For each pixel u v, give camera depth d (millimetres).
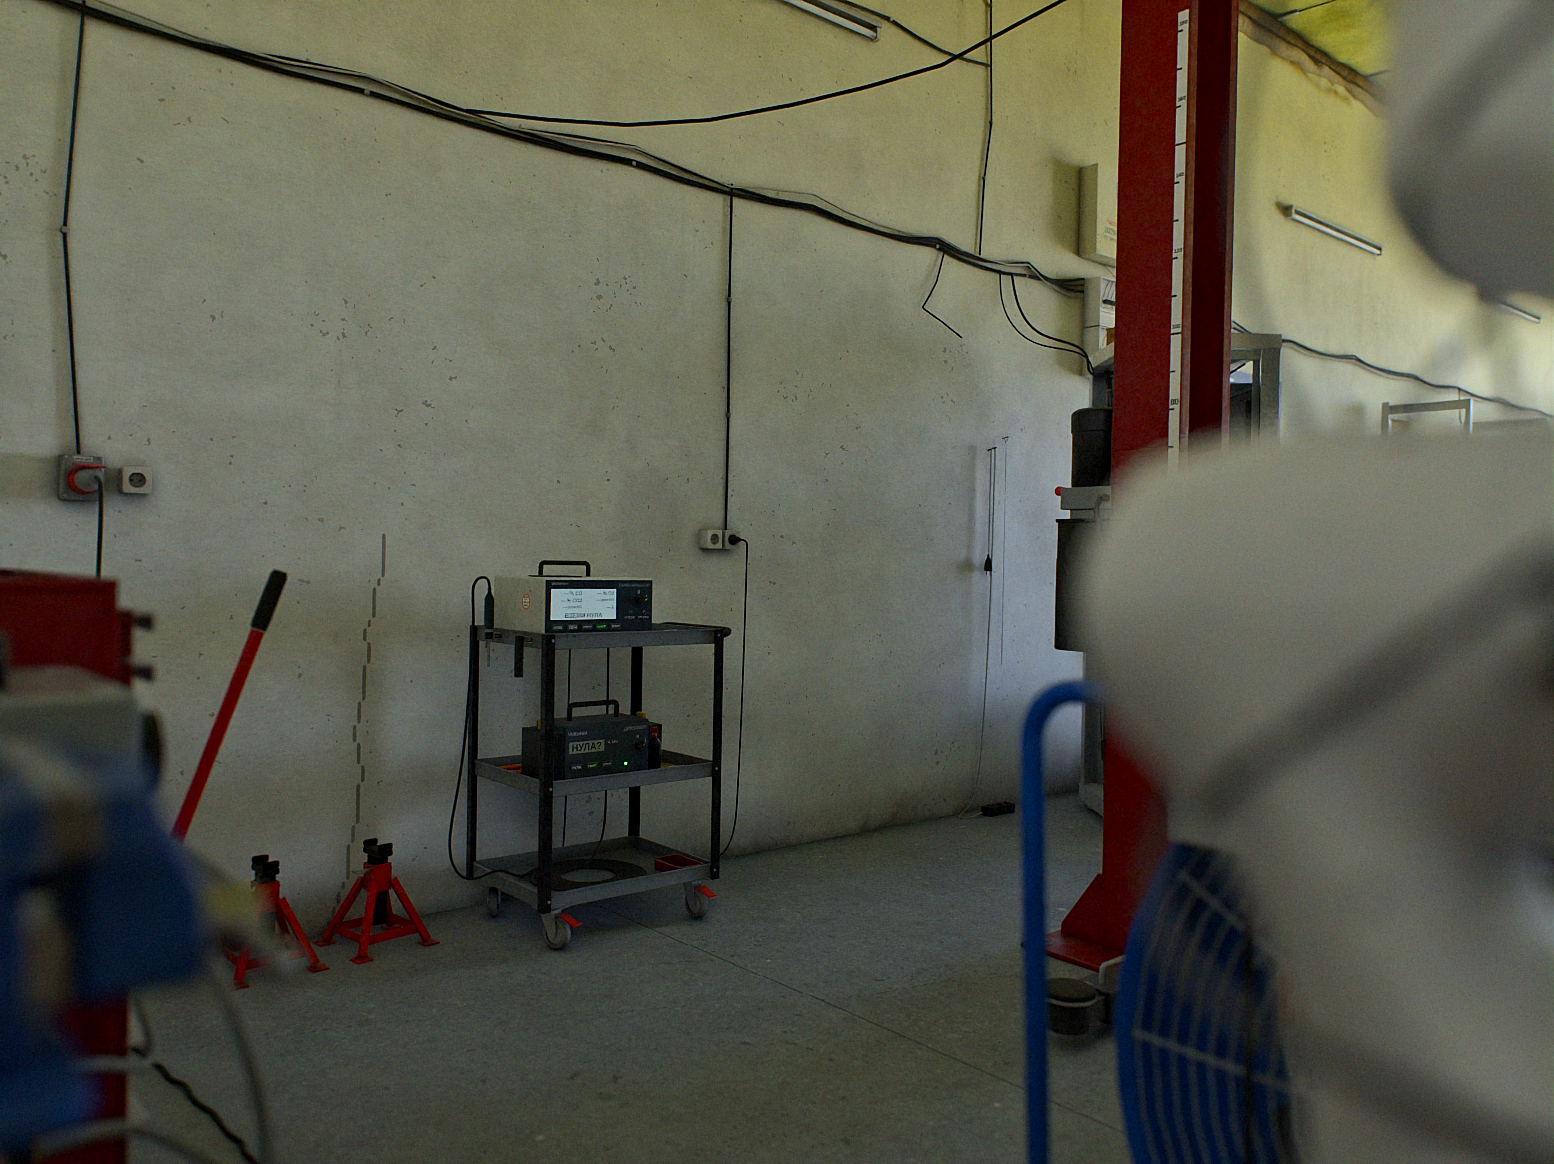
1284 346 6819
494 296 3613
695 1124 2238
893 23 4710
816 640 4515
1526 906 304
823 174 4484
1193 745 322
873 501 4698
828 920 3528
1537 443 273
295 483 3241
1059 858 4330
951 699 5030
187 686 3074
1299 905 297
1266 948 1187
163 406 3022
